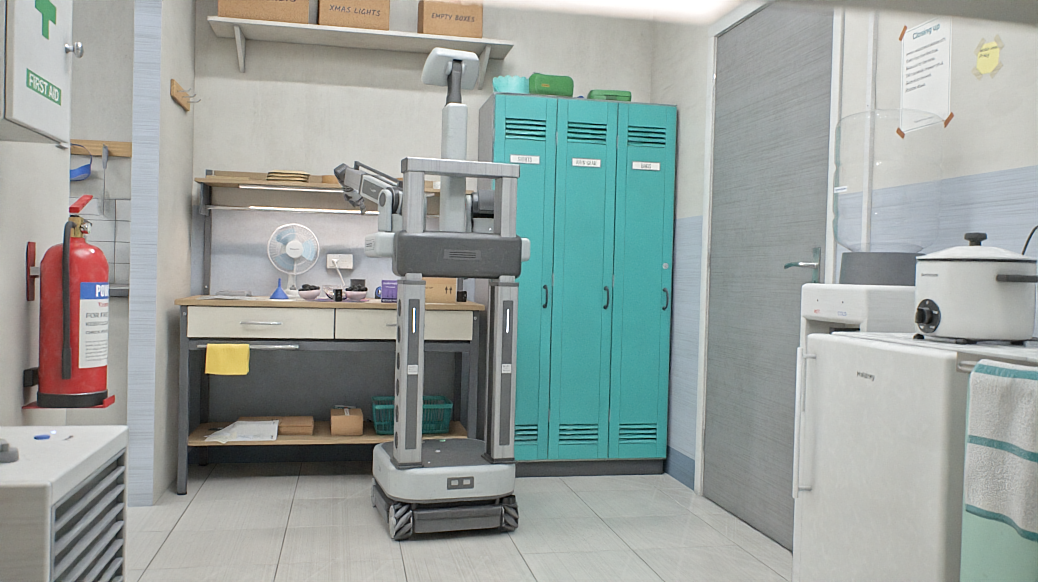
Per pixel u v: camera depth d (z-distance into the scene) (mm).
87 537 1116
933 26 2351
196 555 2848
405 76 4306
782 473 3109
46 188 2135
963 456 1524
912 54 2436
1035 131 1993
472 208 3371
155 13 3365
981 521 1417
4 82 1550
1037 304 1976
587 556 2943
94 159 4026
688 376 3975
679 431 4067
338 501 3552
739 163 3509
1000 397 1271
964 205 2218
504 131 3955
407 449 3047
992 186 2123
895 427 1651
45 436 1183
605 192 4060
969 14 198
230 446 4181
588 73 4496
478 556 2912
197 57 4106
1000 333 1667
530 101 3977
